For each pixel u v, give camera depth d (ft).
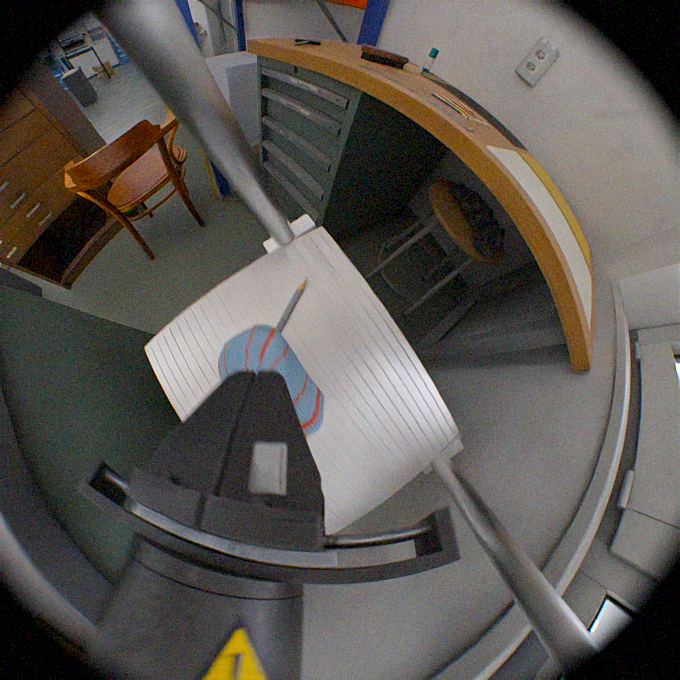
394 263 3.709
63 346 0.621
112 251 2.670
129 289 2.741
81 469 0.413
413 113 0.652
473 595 0.258
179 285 2.974
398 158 1.872
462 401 1.658
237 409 0.283
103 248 2.603
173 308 2.918
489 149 0.593
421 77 0.790
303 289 0.689
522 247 2.188
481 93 0.927
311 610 0.460
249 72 1.274
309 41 0.609
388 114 1.066
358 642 0.242
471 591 0.277
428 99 0.594
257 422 0.266
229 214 3.268
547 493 0.414
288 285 0.704
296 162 2.192
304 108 1.213
